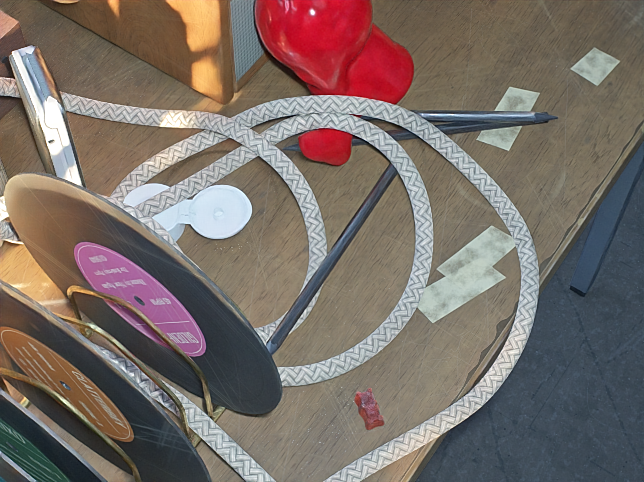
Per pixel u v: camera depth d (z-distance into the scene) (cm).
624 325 151.6
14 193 59.2
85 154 76.3
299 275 71.8
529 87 79.6
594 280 152.3
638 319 152.0
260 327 67.7
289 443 66.2
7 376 64.0
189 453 53.2
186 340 60.4
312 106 71.8
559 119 78.2
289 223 73.8
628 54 81.2
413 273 70.8
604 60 80.9
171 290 56.2
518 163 76.4
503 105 78.7
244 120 74.0
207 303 54.6
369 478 65.2
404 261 72.4
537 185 75.5
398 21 82.5
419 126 73.1
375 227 73.7
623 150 77.0
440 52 81.1
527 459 142.0
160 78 79.6
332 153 73.2
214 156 76.3
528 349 149.6
